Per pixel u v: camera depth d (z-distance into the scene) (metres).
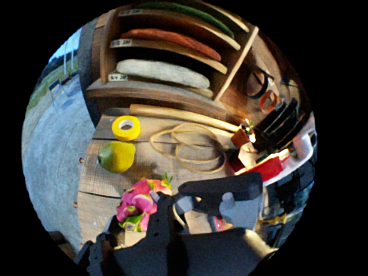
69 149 0.792
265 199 0.244
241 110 0.326
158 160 0.219
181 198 0.060
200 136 0.305
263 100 0.211
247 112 0.333
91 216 0.104
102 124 0.223
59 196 0.423
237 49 0.060
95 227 0.094
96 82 0.106
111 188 0.154
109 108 0.262
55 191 0.409
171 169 0.216
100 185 0.148
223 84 0.130
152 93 0.130
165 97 0.140
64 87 1.433
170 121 0.301
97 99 0.225
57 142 0.715
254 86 0.201
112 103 0.258
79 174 0.725
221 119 0.382
